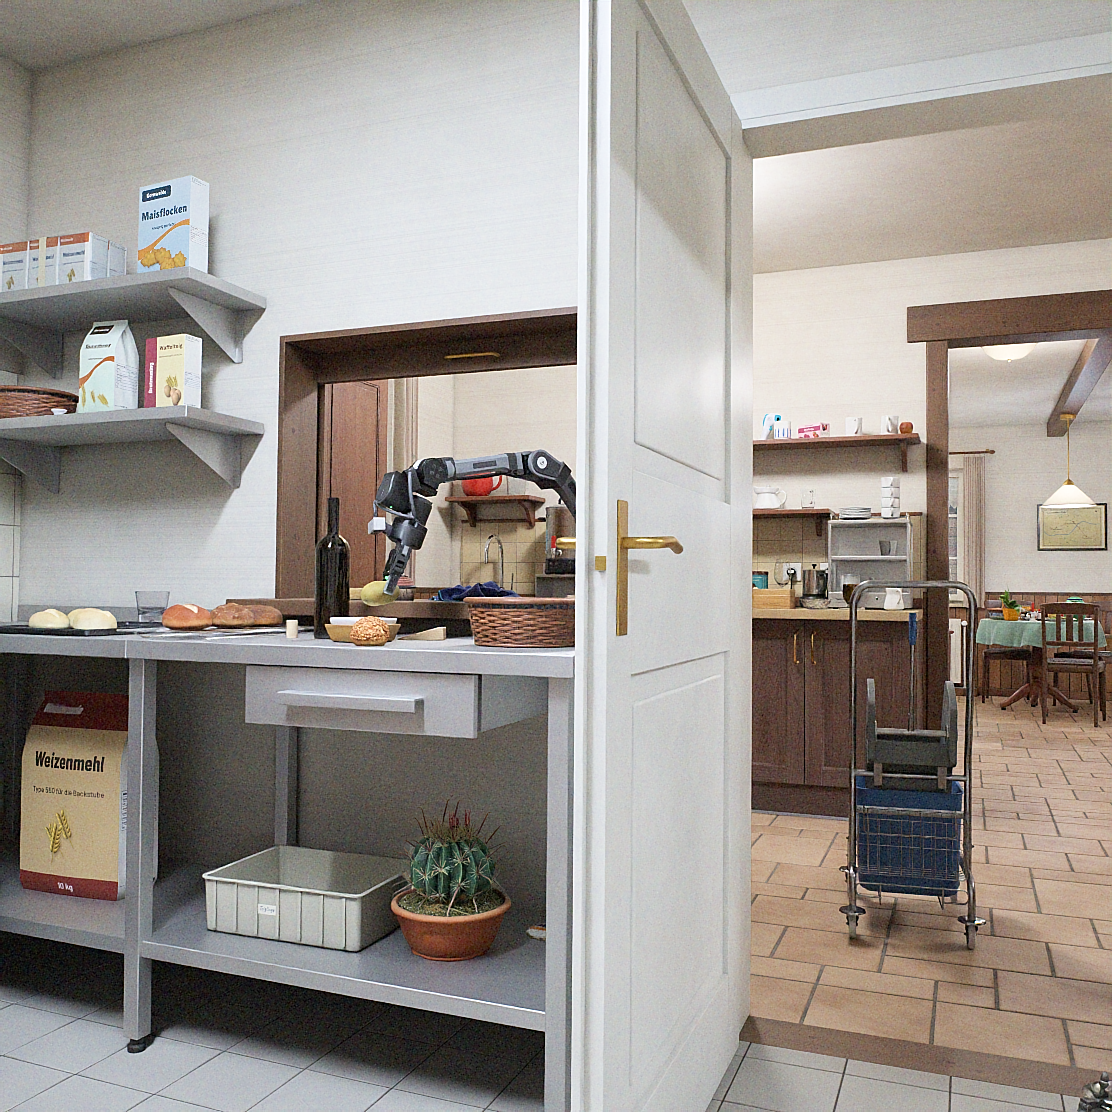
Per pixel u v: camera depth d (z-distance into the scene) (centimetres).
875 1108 194.9
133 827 216.2
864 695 432.5
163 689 286.7
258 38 281.5
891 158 371.9
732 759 213.5
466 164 256.1
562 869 180.1
